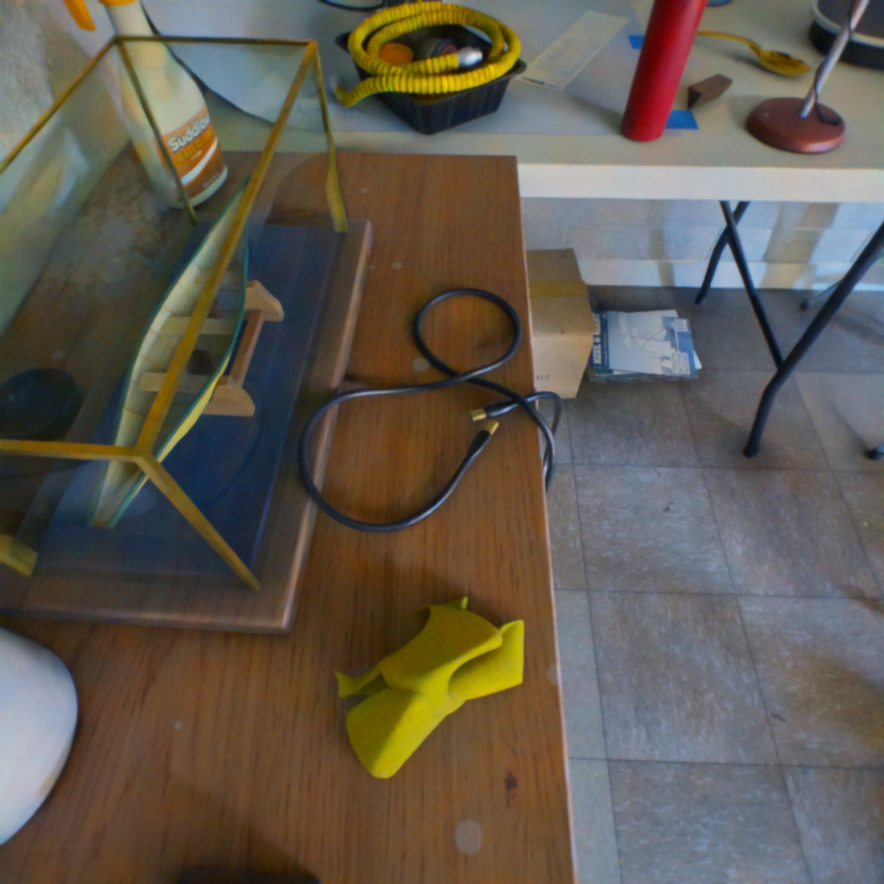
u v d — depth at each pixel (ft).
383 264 1.669
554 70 2.674
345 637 1.075
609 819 3.077
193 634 1.079
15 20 1.586
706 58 2.753
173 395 0.702
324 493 1.247
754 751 3.257
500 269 1.657
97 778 0.948
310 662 1.050
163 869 0.881
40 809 0.924
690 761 3.229
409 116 2.347
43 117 1.050
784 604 3.728
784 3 3.117
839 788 3.156
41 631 1.082
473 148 2.312
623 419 4.559
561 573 3.847
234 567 0.944
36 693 0.896
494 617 1.096
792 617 3.680
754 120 2.356
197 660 1.053
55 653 1.060
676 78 2.129
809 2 3.124
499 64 2.215
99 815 0.920
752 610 3.706
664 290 5.397
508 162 1.966
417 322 1.509
